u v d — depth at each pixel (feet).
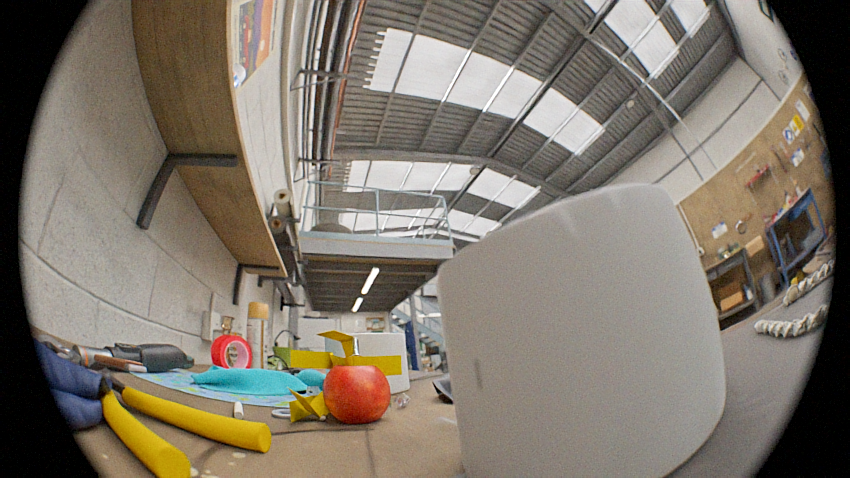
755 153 3.368
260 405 0.663
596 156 23.776
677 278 0.166
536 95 18.192
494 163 24.618
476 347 0.270
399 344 1.302
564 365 0.186
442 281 0.357
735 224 4.879
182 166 1.451
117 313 0.646
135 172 0.876
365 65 12.922
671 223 0.200
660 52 11.233
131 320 0.794
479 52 13.994
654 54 11.766
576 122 20.363
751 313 3.153
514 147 24.180
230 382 0.844
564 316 0.203
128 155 0.757
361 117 16.564
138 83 0.625
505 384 0.222
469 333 0.285
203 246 2.167
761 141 2.848
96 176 0.461
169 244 1.444
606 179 26.528
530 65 15.516
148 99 0.794
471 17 11.375
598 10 10.493
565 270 0.218
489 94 17.707
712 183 6.093
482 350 0.261
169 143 1.198
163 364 0.660
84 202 0.373
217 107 1.153
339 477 0.253
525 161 25.724
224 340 1.420
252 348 1.695
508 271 0.258
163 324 1.227
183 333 1.553
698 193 6.916
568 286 0.211
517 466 0.172
